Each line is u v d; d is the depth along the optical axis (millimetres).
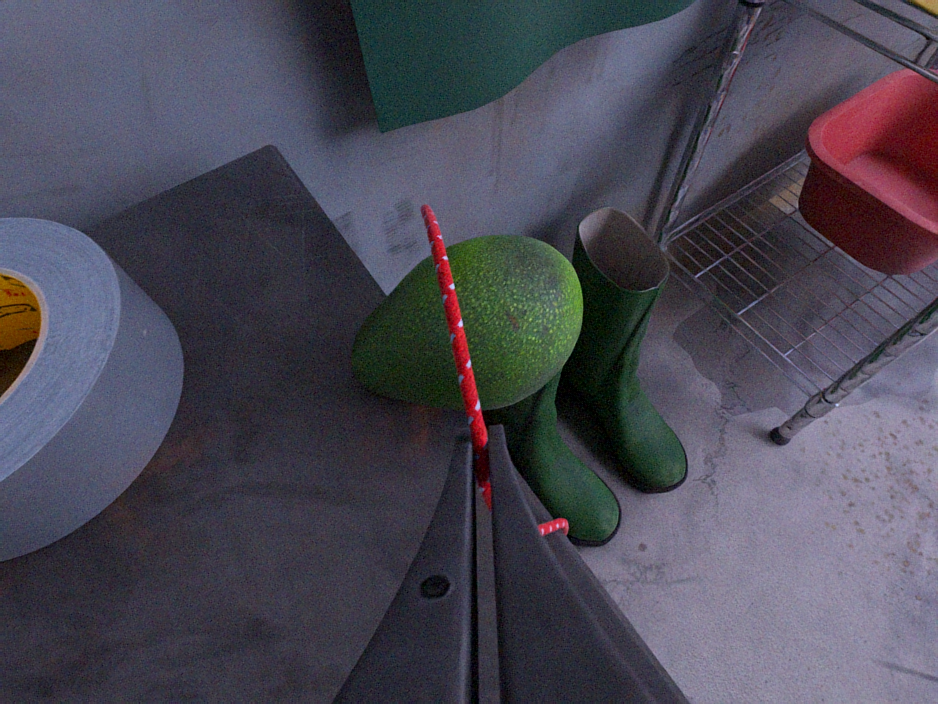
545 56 432
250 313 259
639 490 864
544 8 396
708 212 1005
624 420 844
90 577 202
